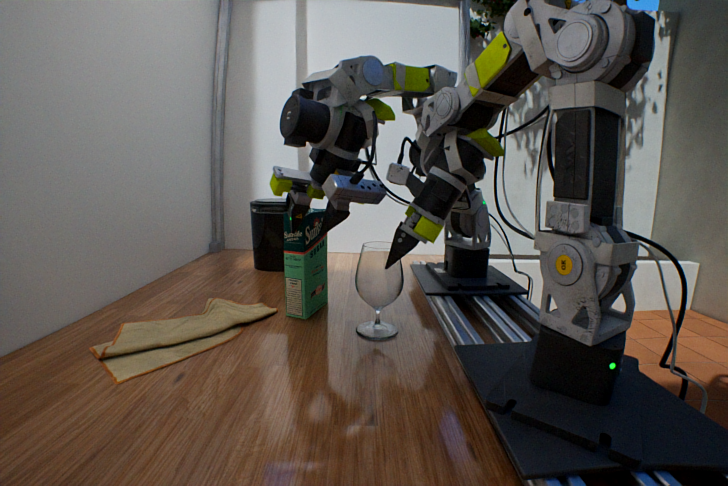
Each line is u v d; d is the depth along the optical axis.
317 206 1.030
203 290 0.649
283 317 0.549
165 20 0.640
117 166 0.545
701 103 2.310
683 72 2.453
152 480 0.213
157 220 0.694
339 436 0.283
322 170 0.466
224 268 0.818
